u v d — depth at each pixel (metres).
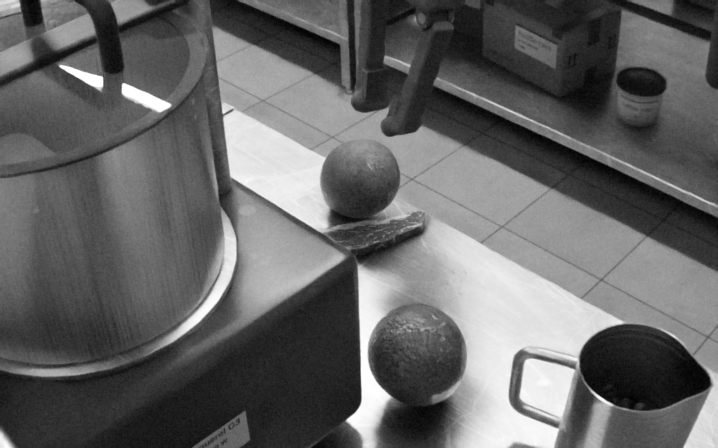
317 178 1.060
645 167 2.213
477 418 0.770
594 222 2.369
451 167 2.599
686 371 0.675
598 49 2.494
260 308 0.629
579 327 0.848
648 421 0.629
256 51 3.197
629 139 2.312
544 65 2.483
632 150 2.273
